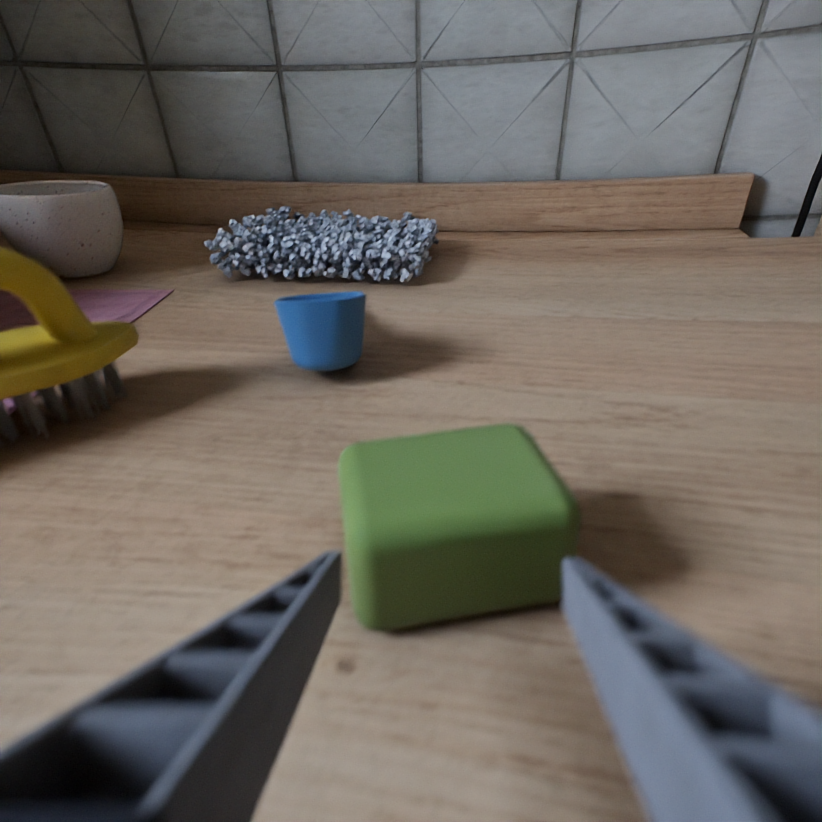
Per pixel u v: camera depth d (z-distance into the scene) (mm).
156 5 600
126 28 617
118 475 244
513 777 135
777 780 63
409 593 157
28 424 266
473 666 159
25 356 263
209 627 92
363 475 168
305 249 456
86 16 620
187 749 62
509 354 339
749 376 303
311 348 291
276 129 632
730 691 75
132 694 77
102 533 212
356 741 143
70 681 162
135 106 654
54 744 67
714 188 562
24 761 64
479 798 132
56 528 216
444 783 134
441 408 284
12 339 281
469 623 170
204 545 204
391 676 157
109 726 68
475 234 616
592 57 544
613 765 137
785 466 235
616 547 196
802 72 524
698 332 357
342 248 452
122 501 228
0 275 248
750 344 338
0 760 62
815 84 526
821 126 540
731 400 282
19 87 673
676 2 515
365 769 137
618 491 223
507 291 443
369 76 588
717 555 193
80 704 71
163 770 68
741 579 184
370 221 547
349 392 302
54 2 620
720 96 541
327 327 287
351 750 141
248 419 281
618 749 140
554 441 254
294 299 331
